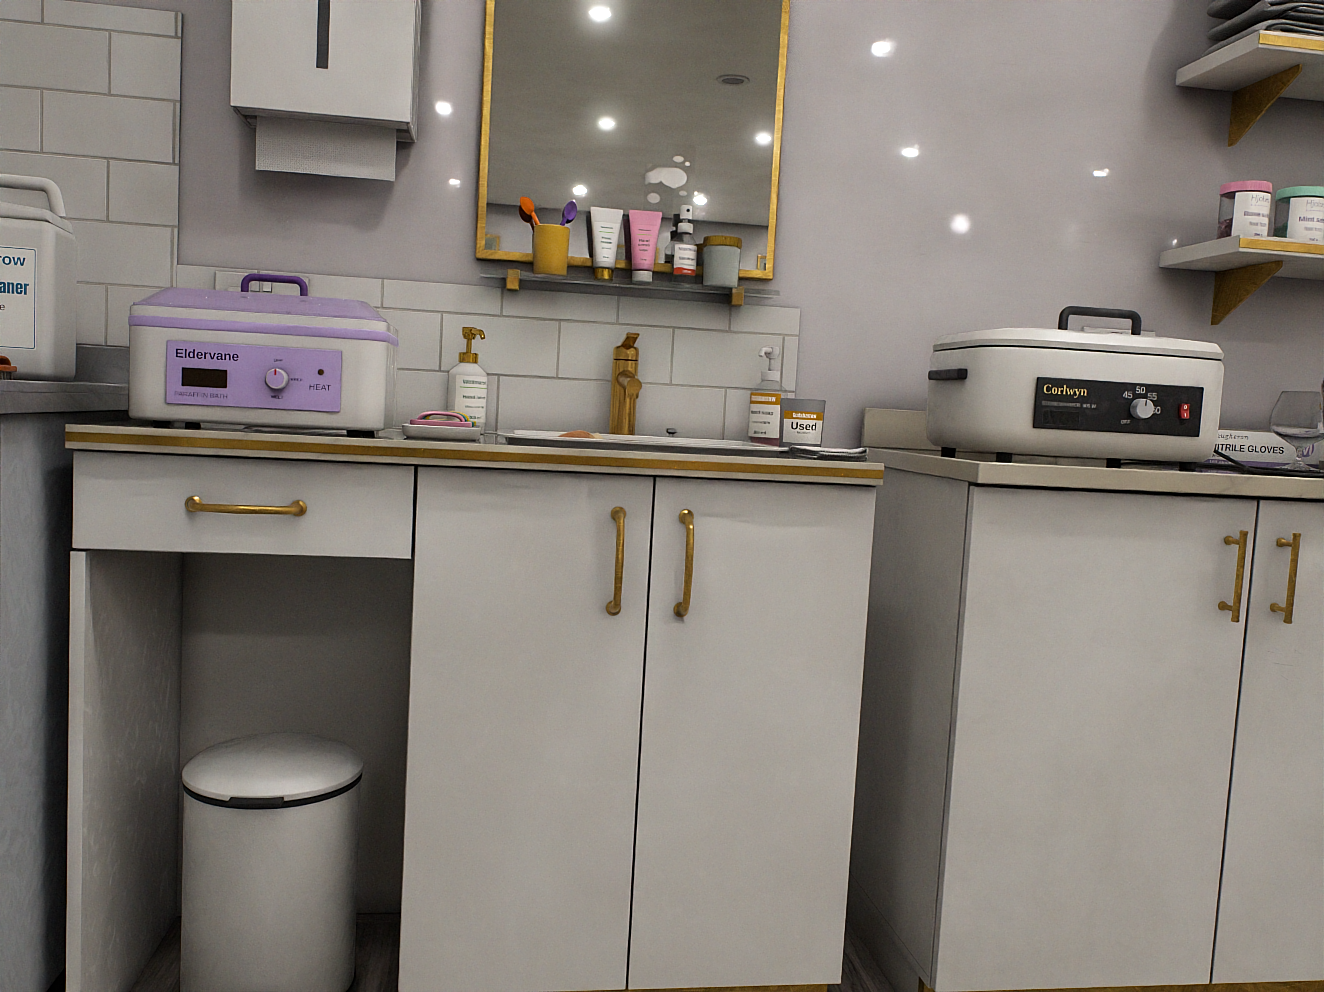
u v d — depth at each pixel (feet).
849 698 5.005
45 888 4.600
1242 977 5.361
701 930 4.996
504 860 4.827
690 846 4.952
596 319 6.155
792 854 5.031
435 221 6.000
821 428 5.565
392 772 6.162
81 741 4.511
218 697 5.981
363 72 5.470
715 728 4.921
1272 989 5.615
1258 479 5.061
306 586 5.999
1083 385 5.132
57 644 4.619
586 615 4.785
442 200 5.996
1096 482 4.939
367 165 5.706
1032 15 6.408
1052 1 6.419
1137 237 6.631
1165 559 5.097
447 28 5.920
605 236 5.917
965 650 4.986
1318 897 5.386
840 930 5.101
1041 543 4.996
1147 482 4.977
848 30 6.251
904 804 5.565
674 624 4.849
